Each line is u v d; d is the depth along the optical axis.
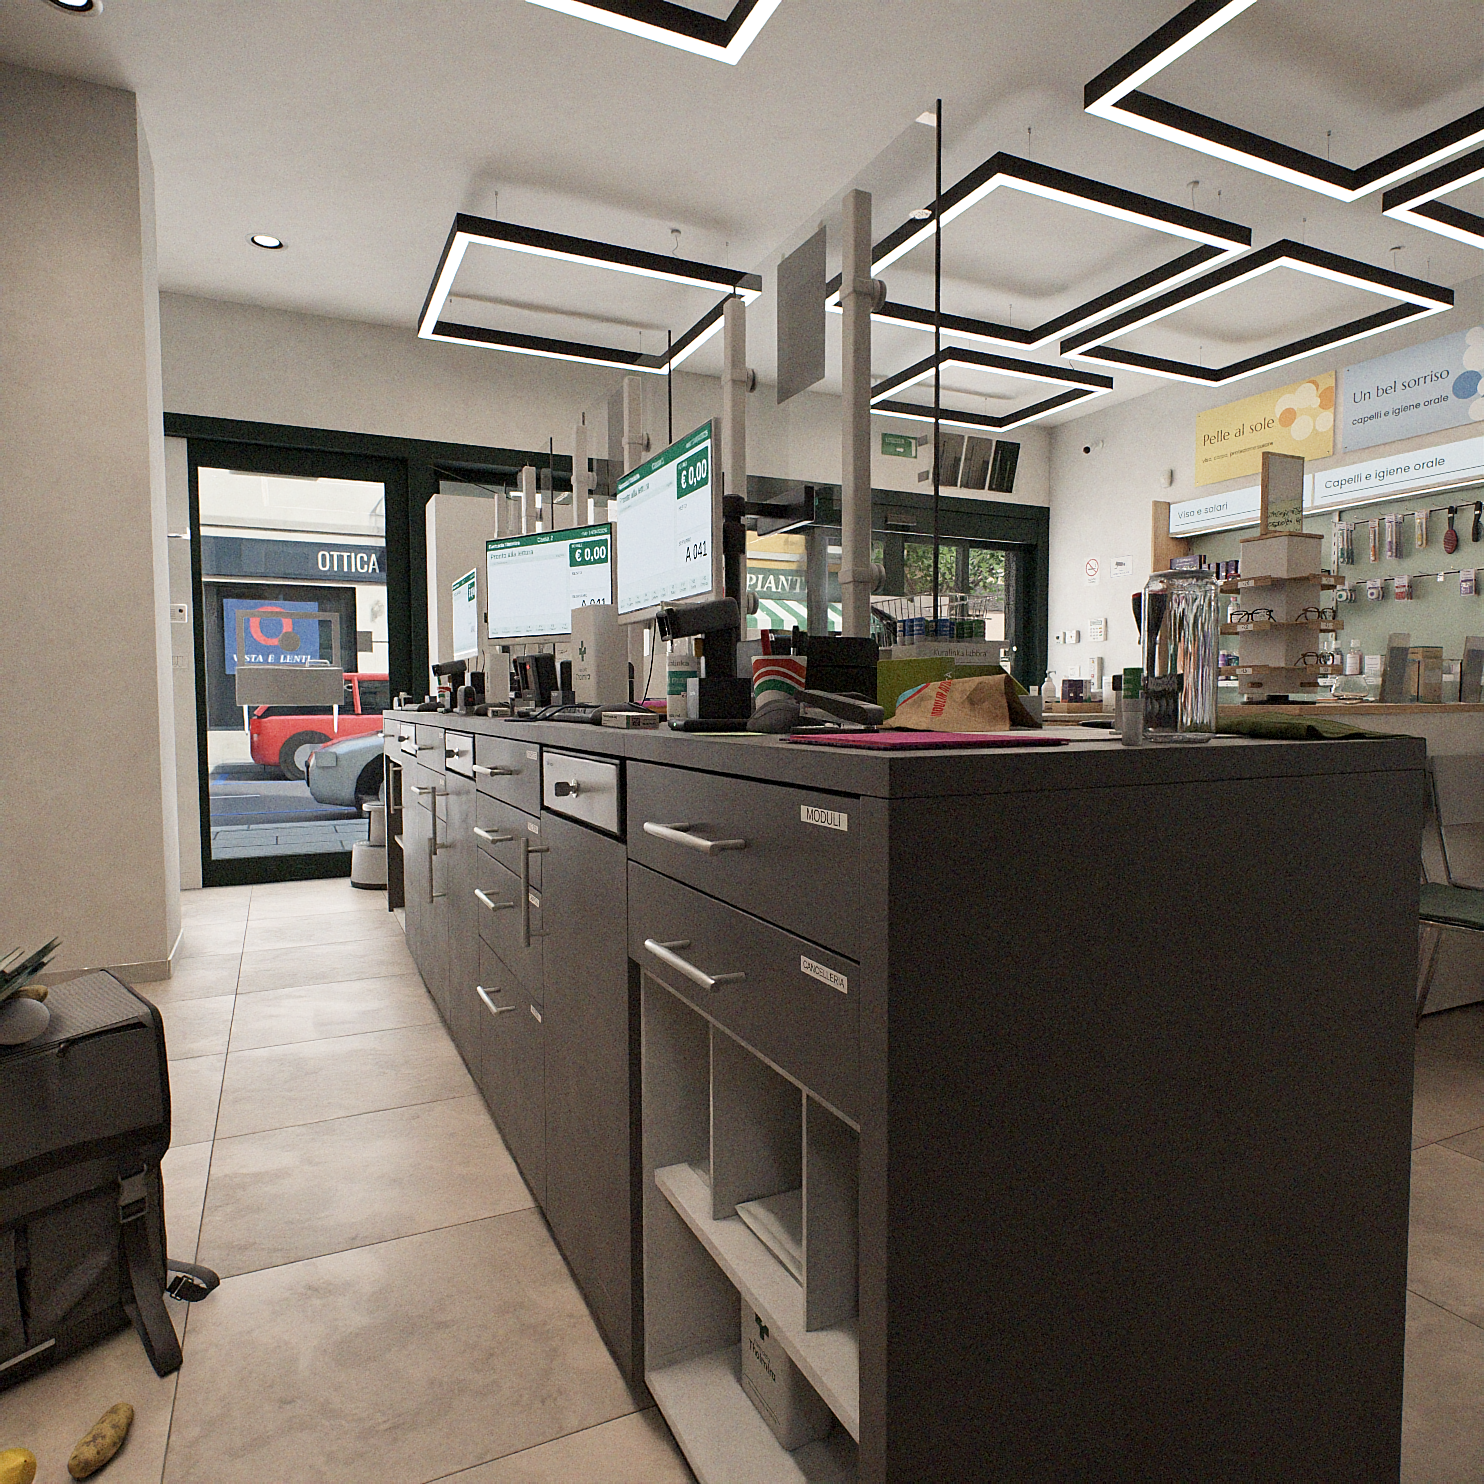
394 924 4.241
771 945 0.880
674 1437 1.288
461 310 5.082
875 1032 0.724
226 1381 1.395
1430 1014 2.990
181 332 4.874
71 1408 1.343
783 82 3.213
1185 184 3.860
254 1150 2.113
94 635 3.276
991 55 3.082
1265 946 0.885
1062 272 4.654
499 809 1.973
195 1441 1.283
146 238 3.423
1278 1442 0.927
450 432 5.455
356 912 4.484
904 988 0.713
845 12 2.886
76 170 3.194
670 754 1.090
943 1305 0.743
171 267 4.567
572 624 2.345
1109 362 5.322
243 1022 2.955
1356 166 3.733
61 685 3.242
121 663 3.313
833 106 3.344
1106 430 6.826
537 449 5.670
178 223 4.146
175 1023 2.948
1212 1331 0.878
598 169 3.736
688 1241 1.300
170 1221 1.825
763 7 2.582
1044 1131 0.779
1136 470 6.598
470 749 2.246
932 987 0.724
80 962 3.302
